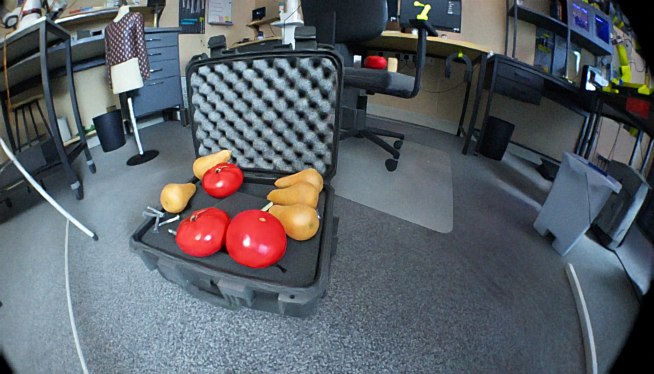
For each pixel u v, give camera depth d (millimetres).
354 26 613
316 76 411
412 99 1802
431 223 581
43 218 405
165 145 1173
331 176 515
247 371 234
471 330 267
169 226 369
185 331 277
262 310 340
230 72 435
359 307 357
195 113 490
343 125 478
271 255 284
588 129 431
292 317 337
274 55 396
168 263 277
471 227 550
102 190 661
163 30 1057
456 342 254
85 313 217
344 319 334
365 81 718
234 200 440
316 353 274
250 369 238
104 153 1093
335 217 411
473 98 1437
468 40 1227
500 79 875
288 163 544
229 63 423
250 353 265
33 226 342
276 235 300
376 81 684
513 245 450
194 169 488
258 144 504
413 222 588
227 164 480
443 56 1361
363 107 985
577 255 315
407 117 1896
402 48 1503
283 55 395
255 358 258
